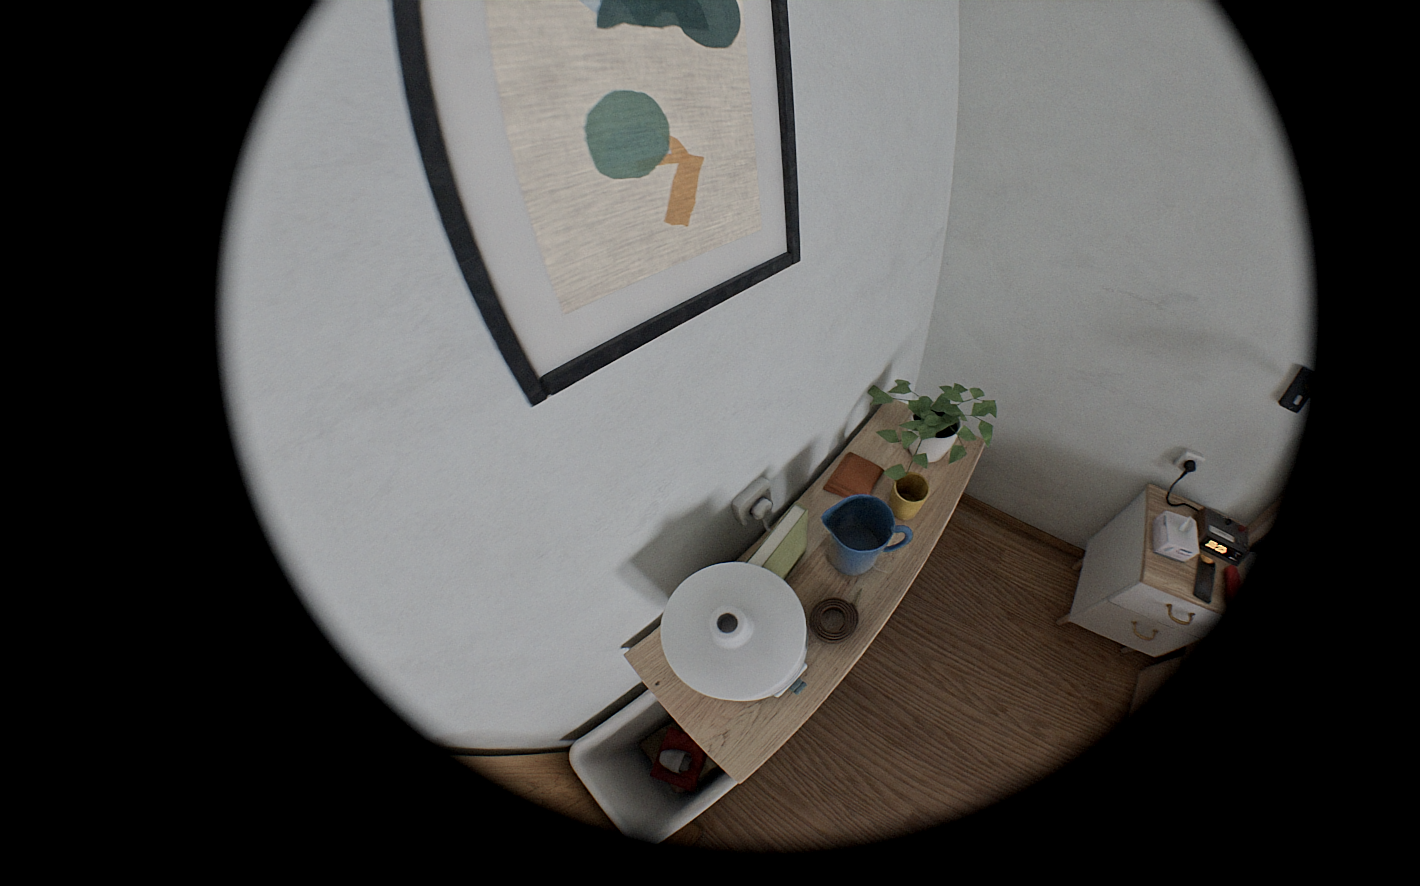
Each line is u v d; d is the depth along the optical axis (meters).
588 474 0.322
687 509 0.470
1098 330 0.752
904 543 0.537
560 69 0.183
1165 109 0.429
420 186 0.154
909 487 0.693
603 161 0.233
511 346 0.215
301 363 0.113
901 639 0.916
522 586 0.283
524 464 0.264
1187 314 0.545
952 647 0.847
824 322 0.583
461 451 0.216
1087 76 0.528
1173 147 0.450
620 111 0.227
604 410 0.318
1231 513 0.475
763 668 0.274
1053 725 0.479
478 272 0.185
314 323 0.118
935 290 1.089
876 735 0.629
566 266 0.239
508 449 0.249
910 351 1.080
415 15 0.100
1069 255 0.749
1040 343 0.900
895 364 0.993
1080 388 0.843
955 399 0.743
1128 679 0.486
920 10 0.513
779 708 0.365
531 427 0.263
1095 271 0.709
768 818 0.409
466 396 0.213
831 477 0.758
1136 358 0.686
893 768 0.518
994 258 0.913
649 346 0.337
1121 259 0.646
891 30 0.463
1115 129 0.538
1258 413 0.408
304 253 0.106
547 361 0.248
